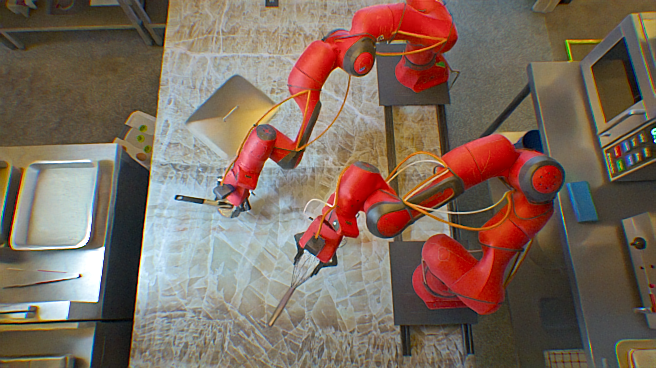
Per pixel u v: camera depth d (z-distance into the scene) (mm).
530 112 2614
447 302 1433
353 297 1481
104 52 2729
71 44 2746
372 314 1464
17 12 2491
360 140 1663
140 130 2301
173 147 1650
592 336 1370
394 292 1451
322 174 1619
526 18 2828
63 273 1418
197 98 1716
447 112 2611
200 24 1825
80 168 1519
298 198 1589
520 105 2628
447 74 1707
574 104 1627
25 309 1205
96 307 1386
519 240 1060
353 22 1278
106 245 1463
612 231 1476
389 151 1617
